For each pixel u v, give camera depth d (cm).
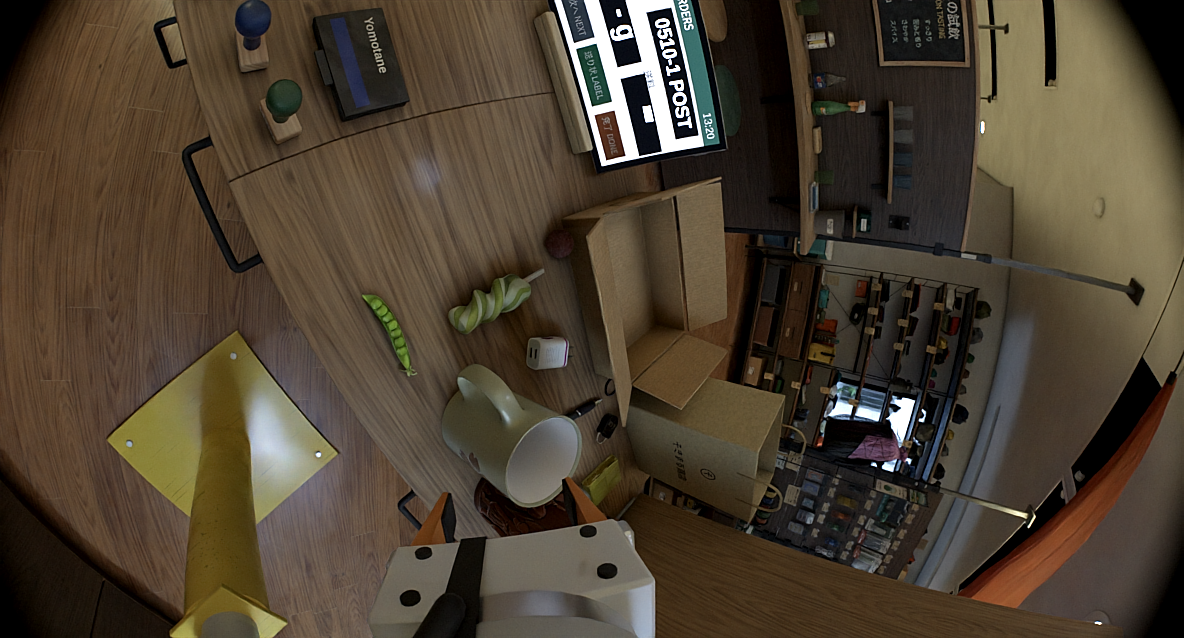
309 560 99.1
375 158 27.2
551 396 50.0
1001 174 205.3
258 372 82.1
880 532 167.0
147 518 58.5
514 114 36.1
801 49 101.6
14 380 29.1
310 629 99.1
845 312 297.2
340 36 20.5
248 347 79.0
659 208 52.8
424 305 34.1
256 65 17.0
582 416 55.9
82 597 31.2
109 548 48.0
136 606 46.8
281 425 88.8
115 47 32.2
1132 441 41.5
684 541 61.3
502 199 37.9
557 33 34.1
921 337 250.6
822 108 115.3
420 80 27.8
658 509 70.2
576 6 32.5
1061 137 98.7
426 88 28.5
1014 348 172.6
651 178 198.1
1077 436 82.9
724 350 56.7
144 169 49.2
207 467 58.5
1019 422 145.3
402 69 26.3
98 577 39.8
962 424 221.9
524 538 11.9
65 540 37.1
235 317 75.9
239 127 18.5
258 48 16.3
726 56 135.0
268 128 19.7
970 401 218.1
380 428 32.9
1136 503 37.7
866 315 282.4
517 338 43.6
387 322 31.2
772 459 61.2
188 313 65.9
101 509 47.6
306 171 23.3
